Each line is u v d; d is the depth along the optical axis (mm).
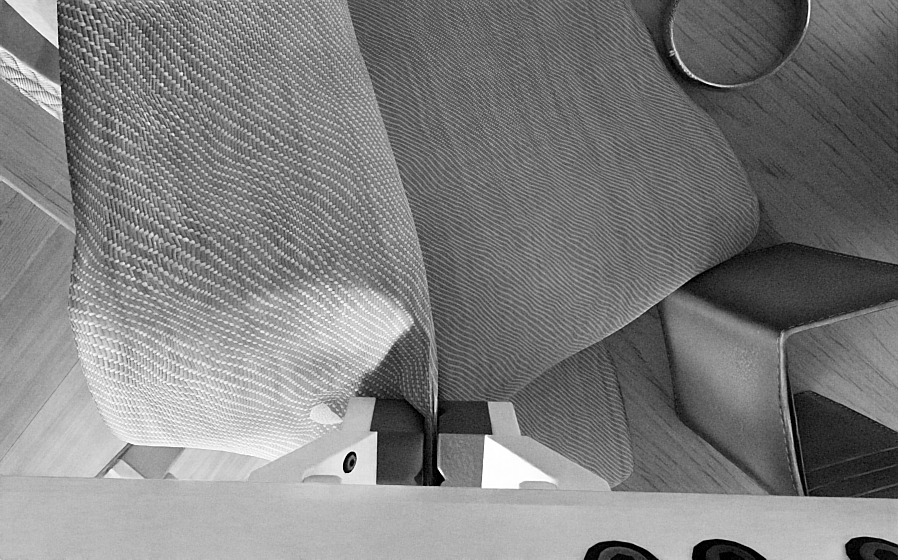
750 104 317
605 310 291
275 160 117
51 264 1162
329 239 122
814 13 313
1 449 1206
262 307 120
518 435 121
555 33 292
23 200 1048
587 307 287
